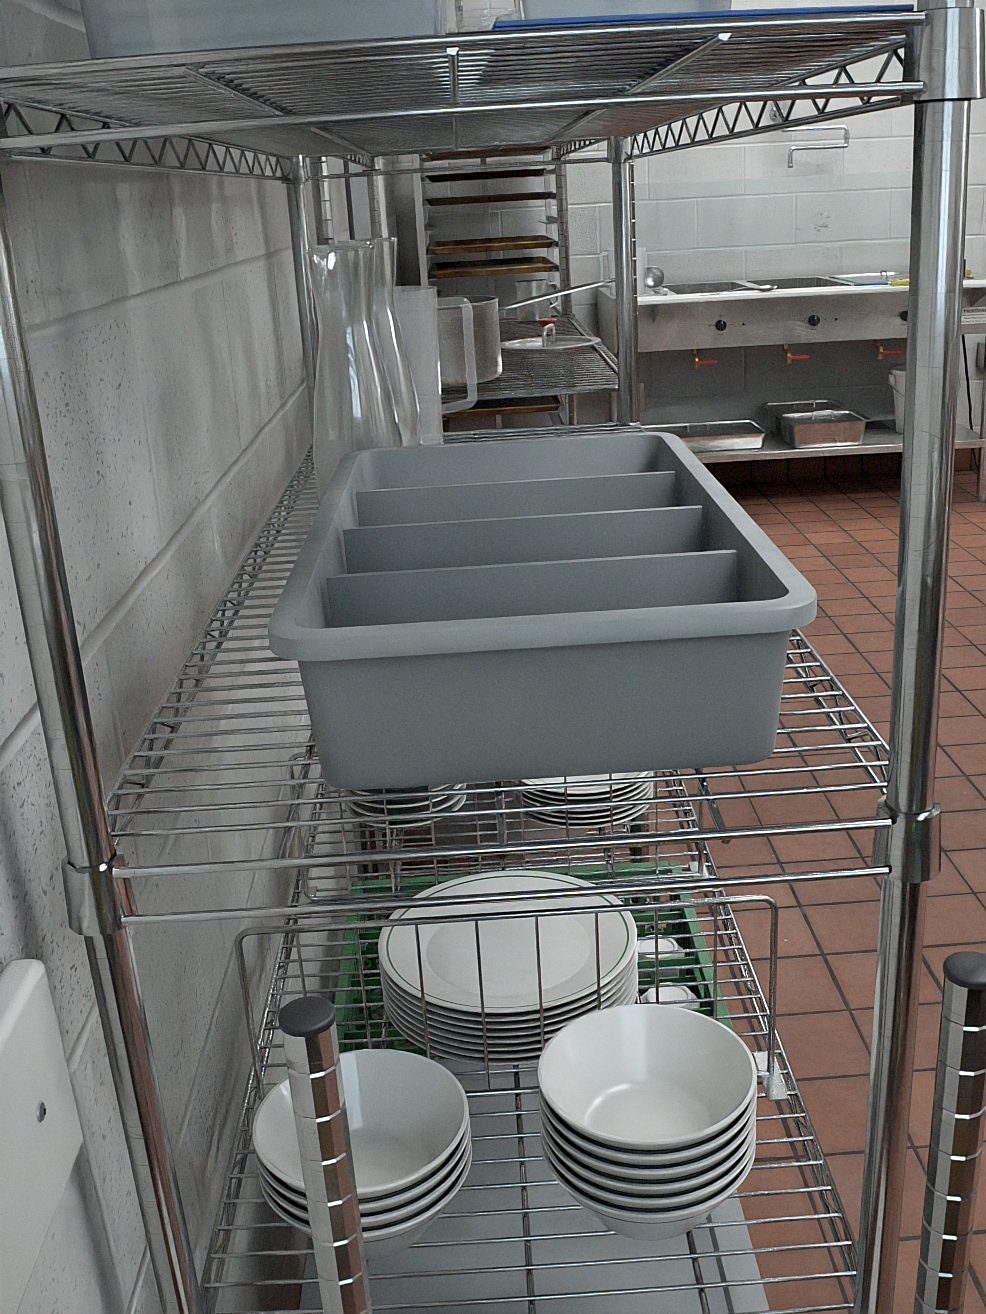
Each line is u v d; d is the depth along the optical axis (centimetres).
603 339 513.5
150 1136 71.6
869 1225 75.5
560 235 288.3
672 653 69.5
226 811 122.8
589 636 67.6
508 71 69.6
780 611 67.5
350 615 81.5
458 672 69.6
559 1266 87.4
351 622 81.6
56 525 60.7
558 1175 87.3
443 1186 85.2
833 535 469.7
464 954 114.2
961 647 353.4
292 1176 87.8
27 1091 61.5
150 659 98.6
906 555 61.8
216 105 79.6
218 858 117.9
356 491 103.9
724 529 86.8
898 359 542.1
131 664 93.2
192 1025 103.8
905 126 510.7
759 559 76.7
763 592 75.6
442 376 191.7
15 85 59.2
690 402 546.0
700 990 172.9
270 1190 85.8
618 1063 94.1
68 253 83.7
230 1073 116.5
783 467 555.5
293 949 156.1
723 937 225.3
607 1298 108.3
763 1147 175.2
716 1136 83.8
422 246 451.2
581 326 274.8
